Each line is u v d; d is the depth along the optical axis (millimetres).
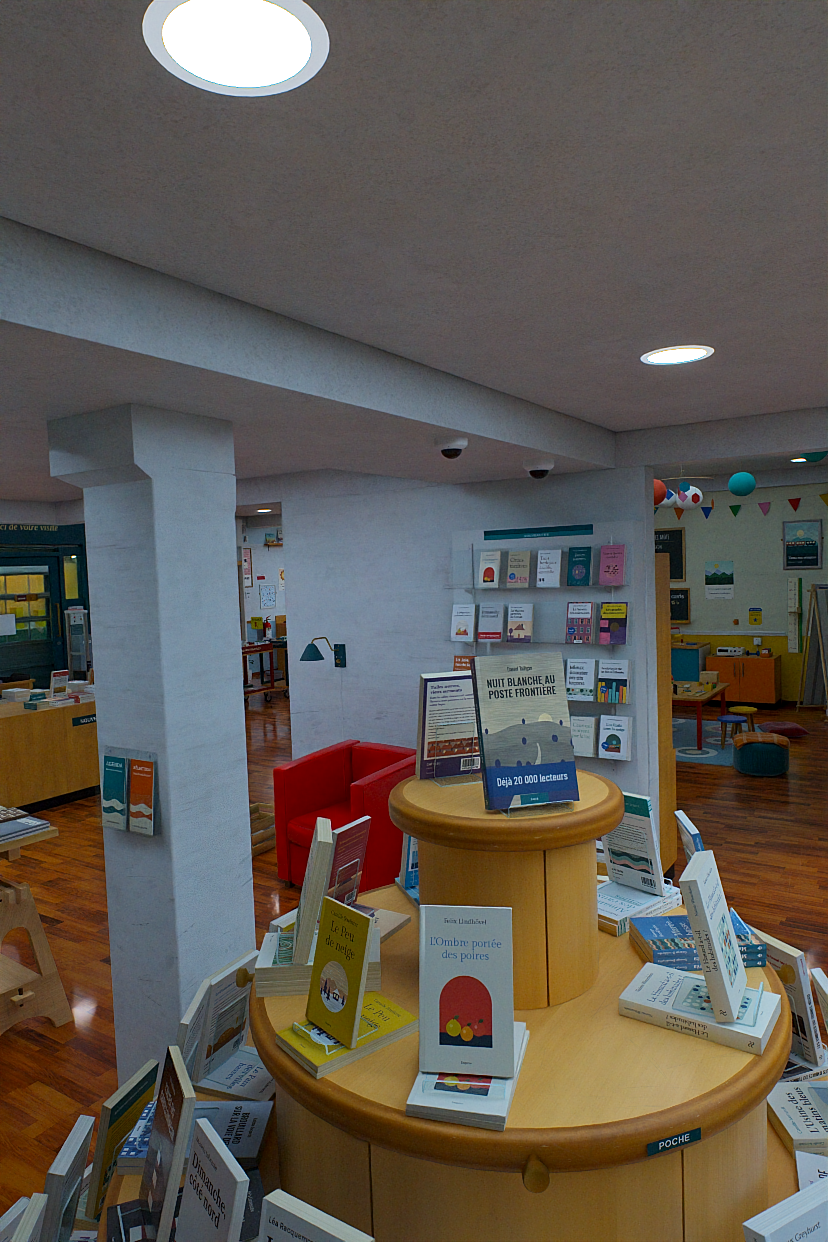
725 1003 1109
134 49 1023
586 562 4107
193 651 2430
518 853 1202
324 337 2257
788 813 5812
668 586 4592
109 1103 1556
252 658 14733
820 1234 895
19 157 1273
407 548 4962
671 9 984
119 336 1700
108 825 2468
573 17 992
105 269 1672
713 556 10346
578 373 2860
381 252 1706
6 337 1599
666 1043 1120
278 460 3481
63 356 1749
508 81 1118
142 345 1749
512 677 1242
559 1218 979
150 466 2293
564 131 1253
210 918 2490
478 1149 947
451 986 1053
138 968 2489
